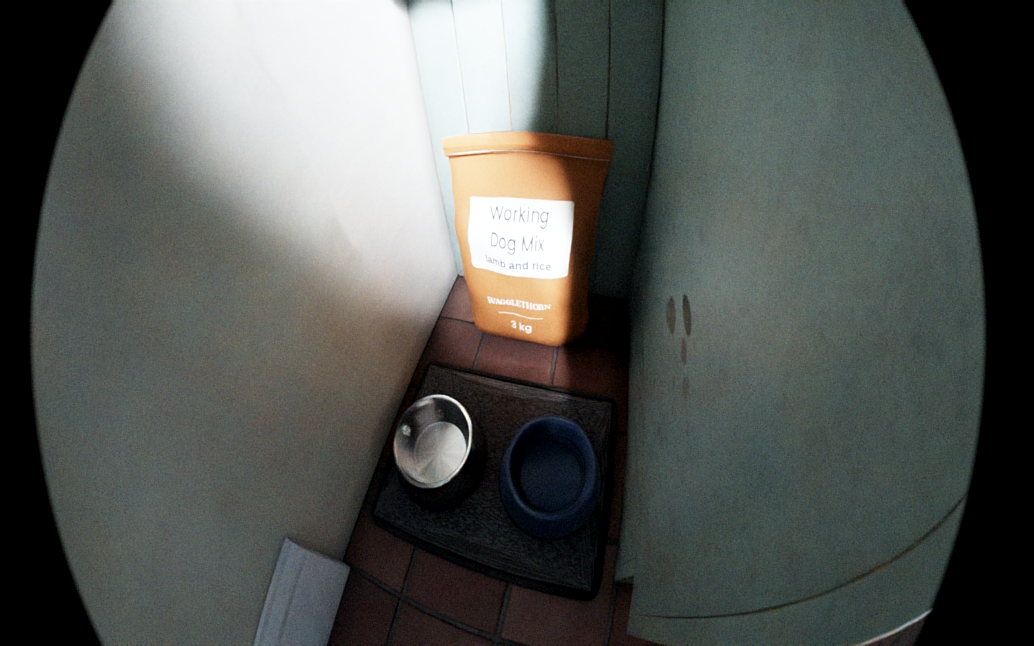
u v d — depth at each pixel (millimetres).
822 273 74
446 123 511
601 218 558
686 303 262
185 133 119
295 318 304
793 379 92
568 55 381
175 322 146
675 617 152
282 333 285
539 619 340
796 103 75
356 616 342
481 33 386
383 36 341
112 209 59
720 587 112
